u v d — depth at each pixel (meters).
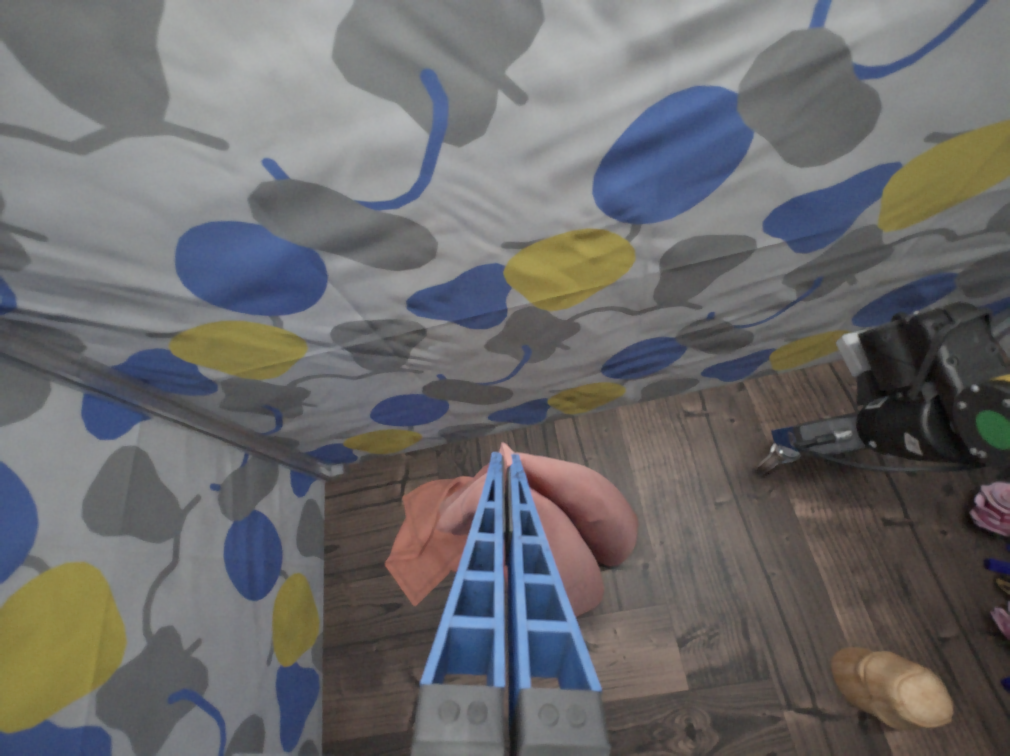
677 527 0.600
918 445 0.350
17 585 0.317
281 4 0.190
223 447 0.528
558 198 0.305
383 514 0.679
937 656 0.504
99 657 0.357
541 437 0.679
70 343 0.360
